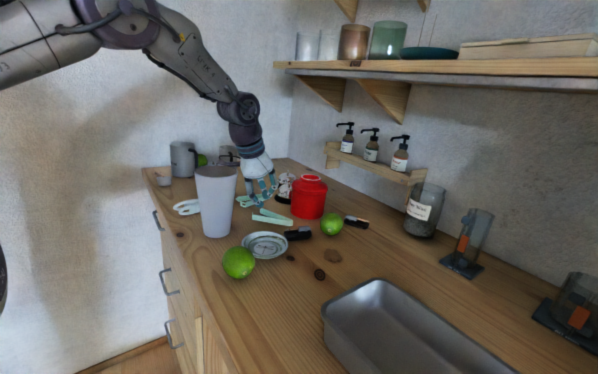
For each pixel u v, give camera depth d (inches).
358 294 16.21
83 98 32.13
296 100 48.34
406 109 31.33
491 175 25.18
